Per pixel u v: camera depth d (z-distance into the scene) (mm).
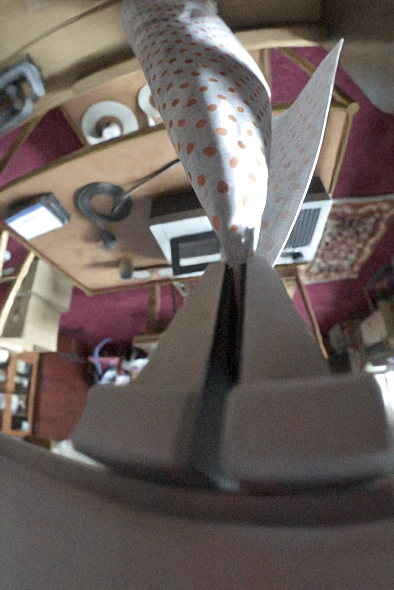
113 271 636
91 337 3770
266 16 231
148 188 392
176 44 94
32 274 1622
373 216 1395
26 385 2848
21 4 167
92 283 689
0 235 1387
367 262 1961
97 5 202
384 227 1489
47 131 825
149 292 1290
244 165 73
